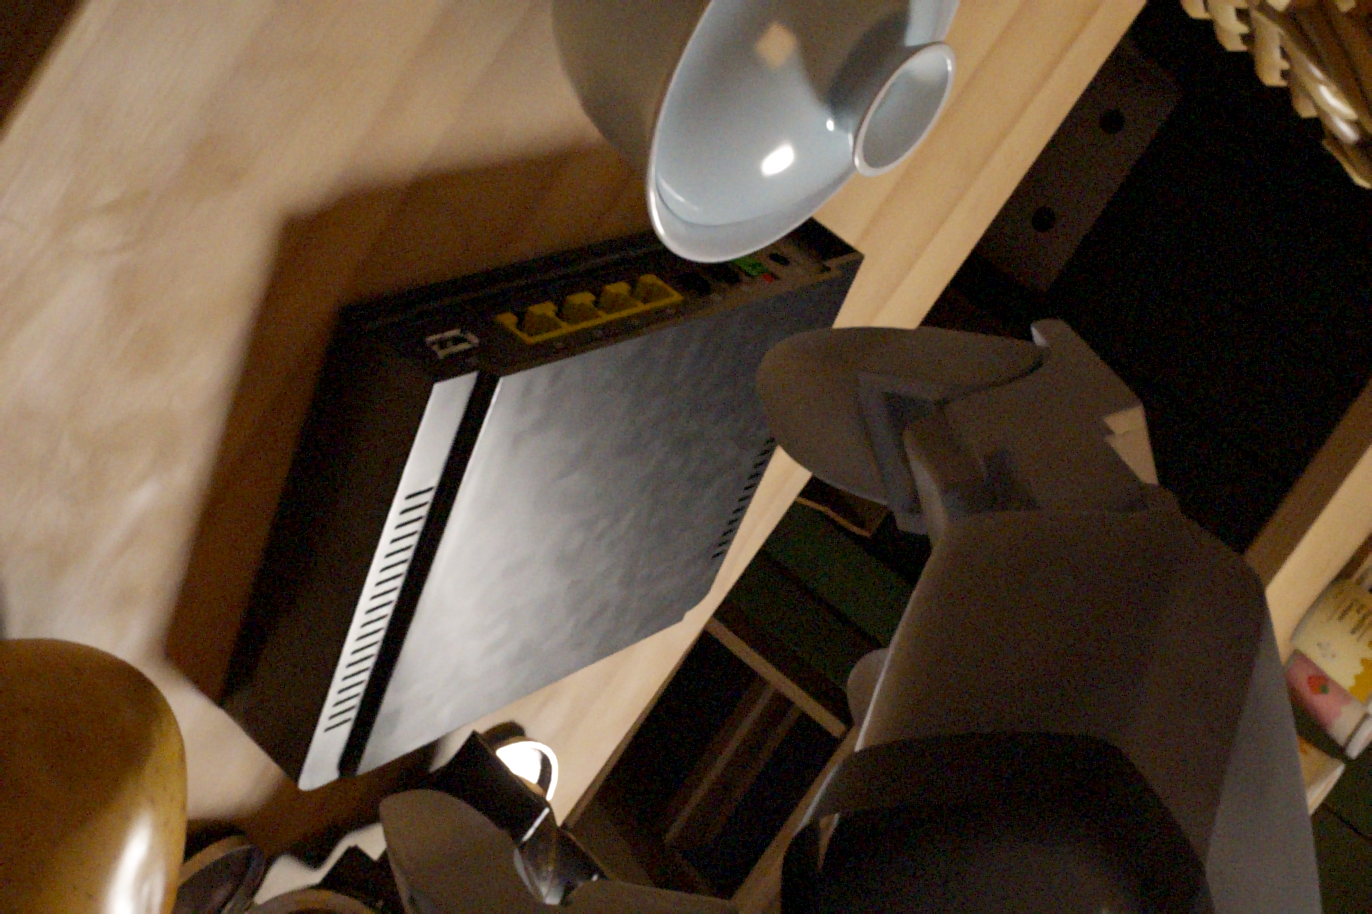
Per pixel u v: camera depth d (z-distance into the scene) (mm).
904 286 682
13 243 365
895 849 203
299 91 399
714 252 432
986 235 2238
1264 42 498
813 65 391
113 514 436
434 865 263
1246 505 2156
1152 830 194
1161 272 2224
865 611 2317
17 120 348
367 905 582
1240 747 217
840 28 390
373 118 422
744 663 3296
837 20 389
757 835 3940
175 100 375
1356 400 1593
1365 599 1827
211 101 382
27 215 364
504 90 450
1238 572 230
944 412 280
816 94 397
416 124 434
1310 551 1646
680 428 534
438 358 460
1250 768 220
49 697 398
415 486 460
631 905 243
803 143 405
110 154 370
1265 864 223
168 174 385
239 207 407
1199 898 197
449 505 471
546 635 549
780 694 2781
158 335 412
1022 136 681
